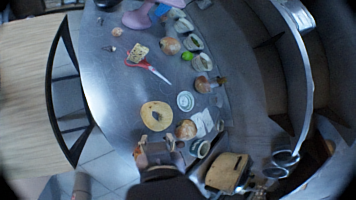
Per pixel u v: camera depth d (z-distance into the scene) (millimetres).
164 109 303
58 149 82
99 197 342
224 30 413
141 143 142
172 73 403
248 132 526
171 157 91
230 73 504
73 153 134
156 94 337
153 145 89
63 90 535
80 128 538
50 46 83
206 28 474
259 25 273
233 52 443
